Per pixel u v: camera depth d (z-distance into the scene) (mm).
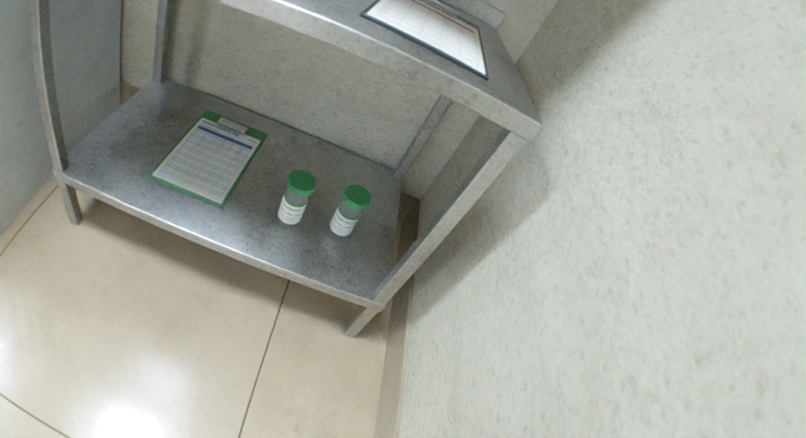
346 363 727
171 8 684
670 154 281
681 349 209
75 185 556
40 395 431
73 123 705
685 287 226
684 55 284
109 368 525
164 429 505
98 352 531
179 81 836
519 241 484
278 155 801
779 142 169
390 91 799
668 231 261
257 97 849
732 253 194
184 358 600
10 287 506
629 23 384
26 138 556
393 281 607
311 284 641
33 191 632
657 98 313
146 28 740
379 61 355
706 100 249
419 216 951
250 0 323
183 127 739
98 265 629
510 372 391
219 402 577
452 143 869
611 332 282
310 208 739
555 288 379
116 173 597
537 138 532
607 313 296
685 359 202
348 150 924
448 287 637
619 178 340
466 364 484
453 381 495
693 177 249
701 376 183
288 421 604
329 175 824
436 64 360
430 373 567
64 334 517
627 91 363
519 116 373
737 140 210
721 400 160
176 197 623
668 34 311
